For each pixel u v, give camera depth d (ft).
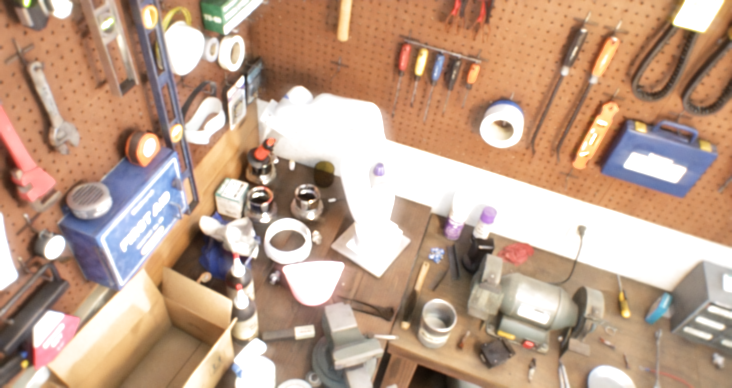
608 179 5.203
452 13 4.368
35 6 2.663
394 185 6.372
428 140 5.610
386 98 5.409
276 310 5.177
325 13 4.958
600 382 5.129
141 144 3.806
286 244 5.737
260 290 5.309
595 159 5.093
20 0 2.574
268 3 5.087
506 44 4.583
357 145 4.610
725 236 5.228
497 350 5.123
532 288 5.028
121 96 3.427
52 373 3.997
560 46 4.439
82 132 3.474
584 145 4.878
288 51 5.404
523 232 6.206
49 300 3.450
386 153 6.051
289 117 4.717
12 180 3.042
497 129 5.092
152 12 3.564
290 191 6.276
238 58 5.020
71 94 3.273
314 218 5.906
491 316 5.482
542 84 4.732
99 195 3.522
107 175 3.847
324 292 5.200
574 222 5.822
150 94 4.066
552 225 5.979
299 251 5.495
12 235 3.174
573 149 5.098
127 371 4.504
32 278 3.300
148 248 4.164
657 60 4.338
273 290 5.326
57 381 4.091
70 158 3.443
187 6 4.169
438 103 5.241
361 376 4.442
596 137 4.837
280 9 5.185
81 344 3.907
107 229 3.557
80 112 3.398
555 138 5.077
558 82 4.535
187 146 4.491
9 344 3.222
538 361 5.244
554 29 4.357
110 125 3.726
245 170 6.425
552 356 5.300
